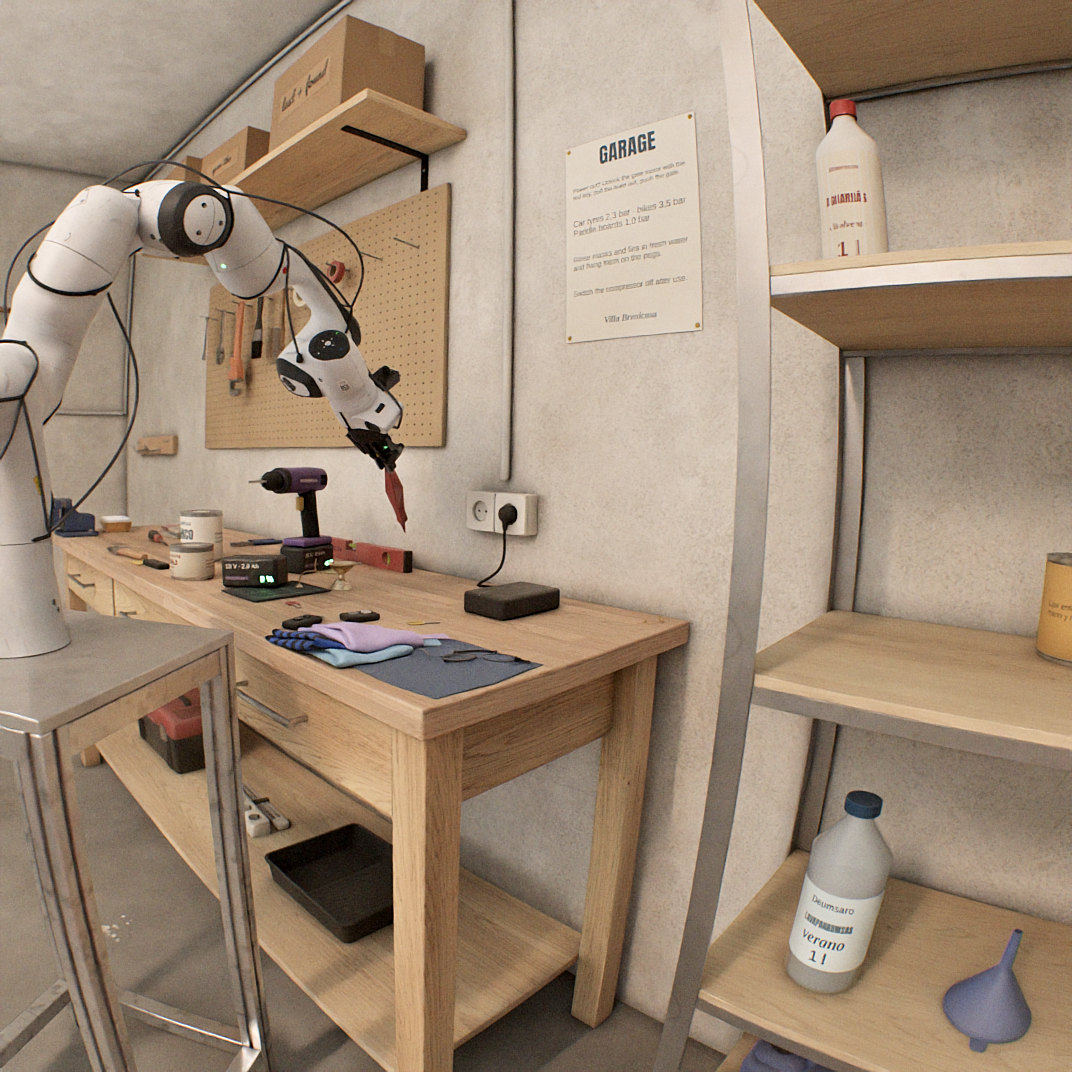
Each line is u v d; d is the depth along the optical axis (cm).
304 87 153.9
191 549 141.8
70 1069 96.2
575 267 130.2
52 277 73.3
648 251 117.8
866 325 73.5
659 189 114.8
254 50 213.5
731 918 109.0
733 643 66.9
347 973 115.4
